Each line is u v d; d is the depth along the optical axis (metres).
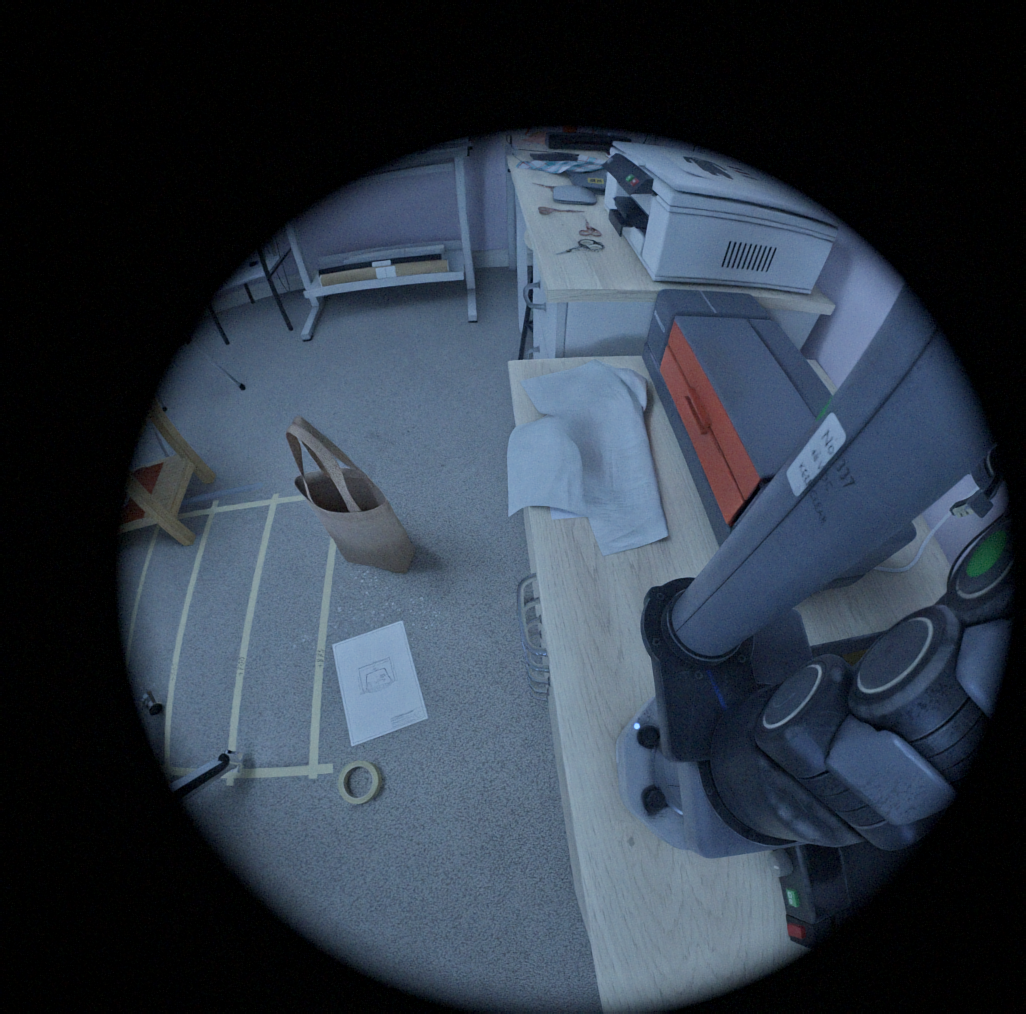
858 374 0.109
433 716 1.012
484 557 1.237
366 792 0.915
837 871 0.327
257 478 1.335
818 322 0.807
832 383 0.781
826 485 0.126
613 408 0.656
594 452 0.615
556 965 0.767
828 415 0.125
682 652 0.280
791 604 0.191
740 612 0.210
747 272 0.679
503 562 1.233
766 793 0.192
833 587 0.525
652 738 0.384
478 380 1.627
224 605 1.107
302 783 0.909
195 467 1.233
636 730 0.399
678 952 0.340
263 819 0.857
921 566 0.574
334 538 1.089
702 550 0.560
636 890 0.368
